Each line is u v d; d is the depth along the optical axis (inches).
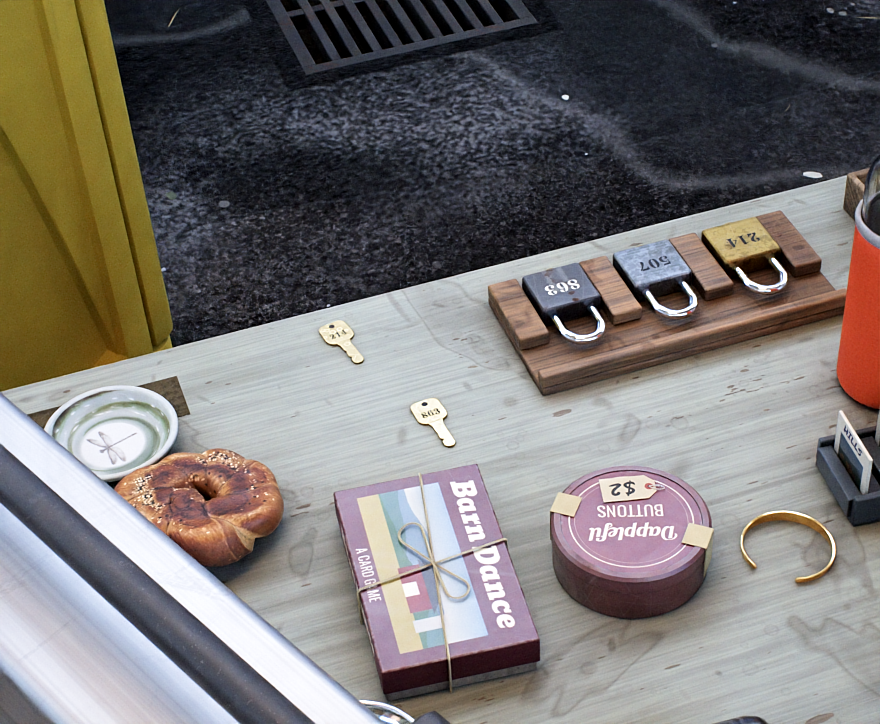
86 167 84.59
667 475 47.31
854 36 120.66
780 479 49.17
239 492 47.85
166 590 24.06
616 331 53.60
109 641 23.44
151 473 48.69
